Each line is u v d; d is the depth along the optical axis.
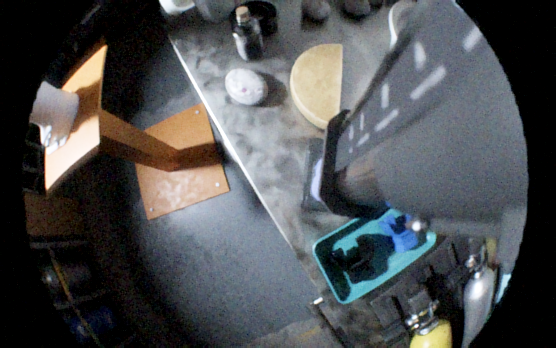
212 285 1.185
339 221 0.307
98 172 1.287
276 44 0.336
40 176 1.355
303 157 0.317
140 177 1.250
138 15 1.363
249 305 1.166
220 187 1.219
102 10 0.858
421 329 0.228
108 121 0.622
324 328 0.354
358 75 0.325
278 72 0.331
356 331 0.289
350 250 0.298
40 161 1.374
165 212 1.222
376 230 0.299
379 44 0.329
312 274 0.302
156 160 0.999
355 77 0.325
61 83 1.207
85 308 1.100
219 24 0.347
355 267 0.269
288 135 0.321
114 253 1.232
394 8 0.223
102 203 1.267
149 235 1.228
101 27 1.239
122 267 1.221
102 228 1.252
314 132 0.319
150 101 1.307
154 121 1.291
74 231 1.098
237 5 0.350
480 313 0.194
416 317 0.236
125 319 1.148
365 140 0.078
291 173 0.316
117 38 1.412
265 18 0.325
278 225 0.311
